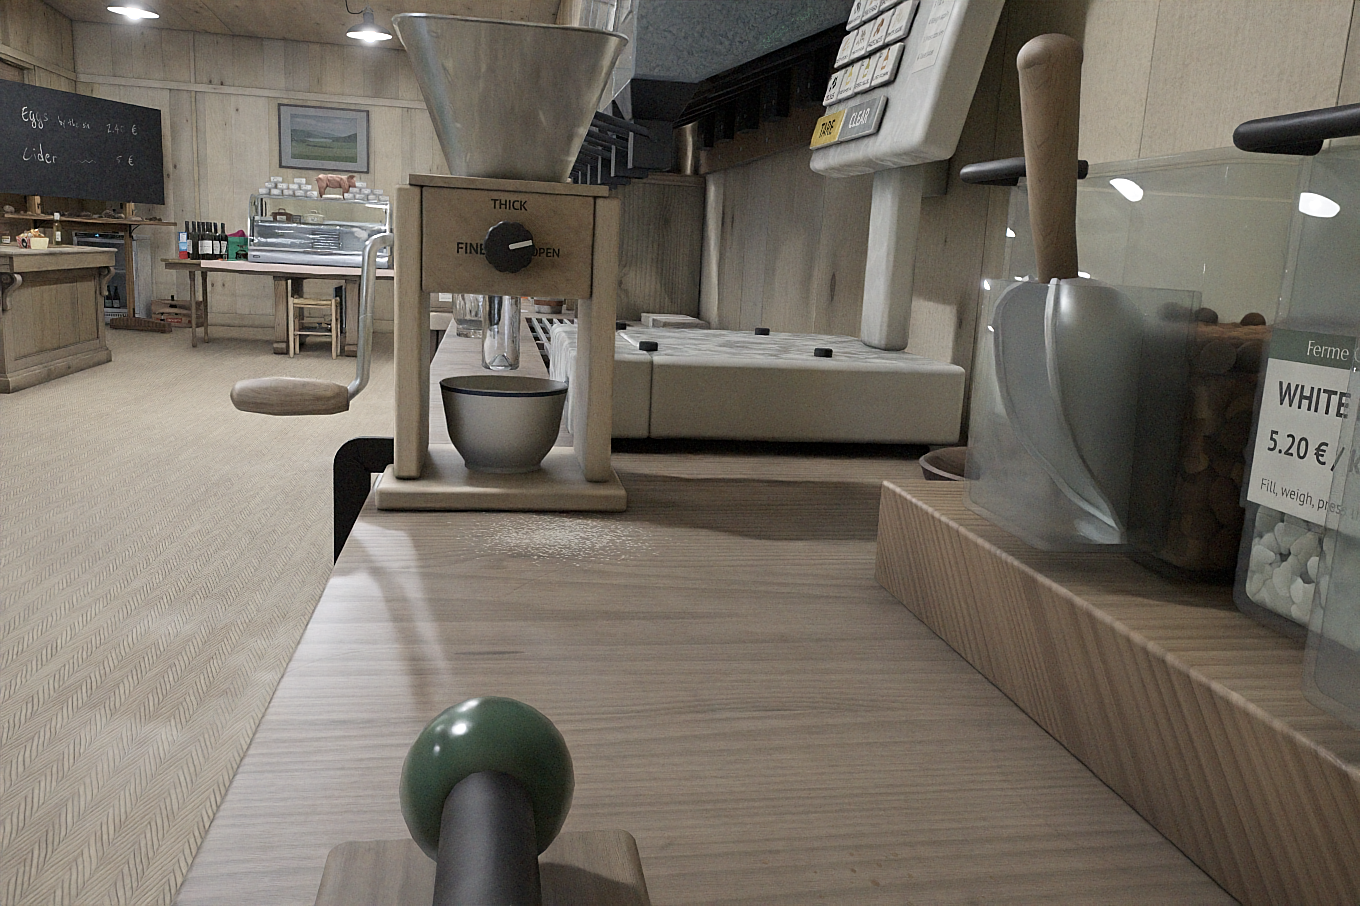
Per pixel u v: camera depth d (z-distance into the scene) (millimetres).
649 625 551
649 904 284
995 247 1164
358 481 823
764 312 2135
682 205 2741
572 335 1165
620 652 512
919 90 1023
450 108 737
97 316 7884
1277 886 318
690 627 551
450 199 742
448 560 643
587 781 388
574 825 359
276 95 10976
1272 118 353
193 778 2105
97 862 1820
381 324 11552
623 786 386
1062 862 353
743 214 2327
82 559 3407
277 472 4741
